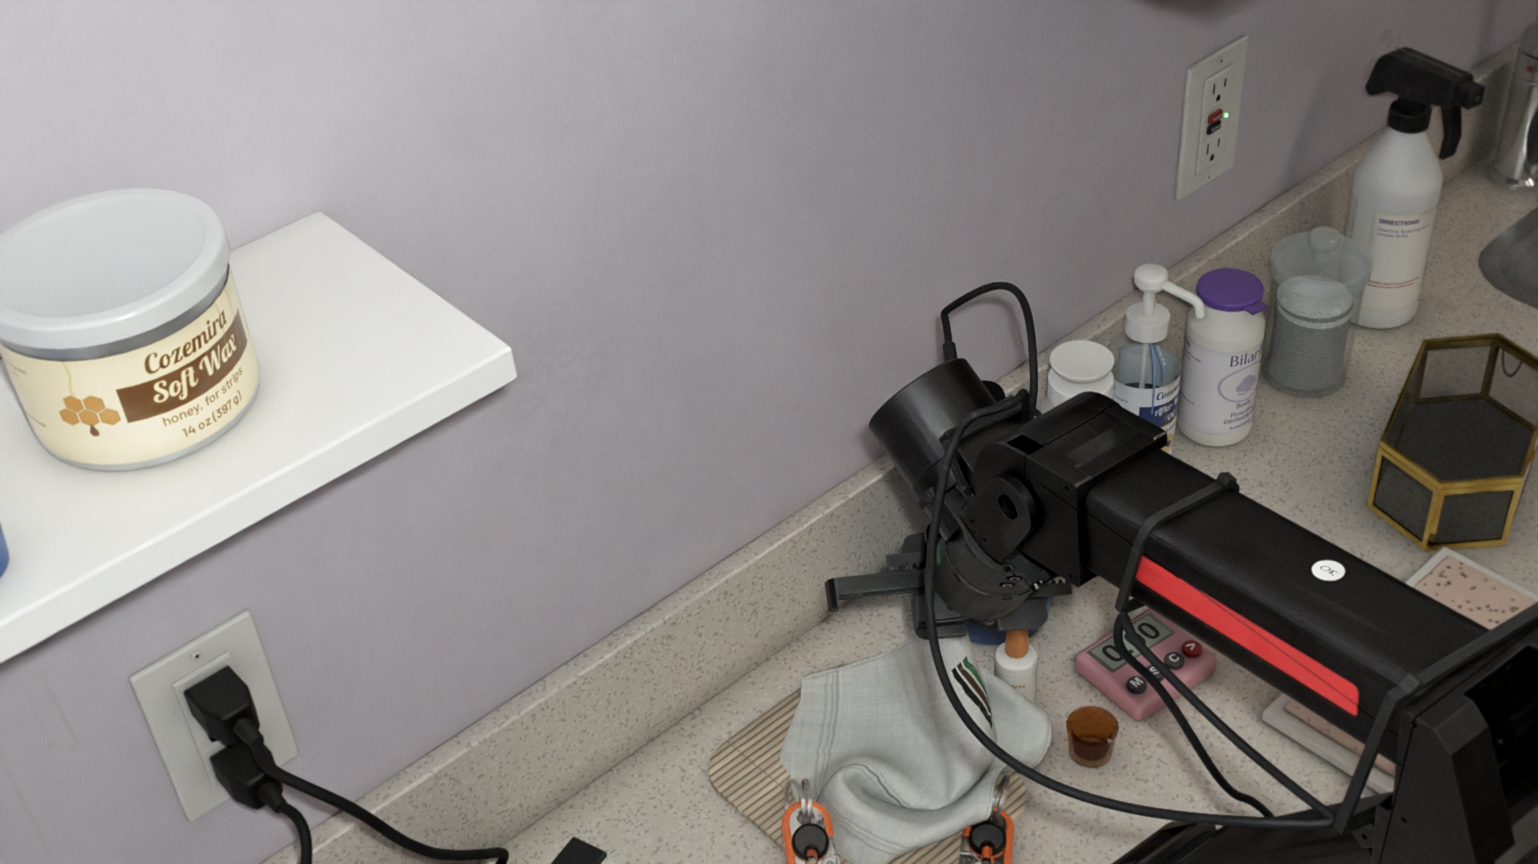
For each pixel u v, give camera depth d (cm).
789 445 121.6
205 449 73.8
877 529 130.4
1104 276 139.0
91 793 94.4
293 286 82.5
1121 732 121.3
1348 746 117.3
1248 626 76.1
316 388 76.5
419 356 77.8
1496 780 68.1
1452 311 154.4
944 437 90.4
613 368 106.6
